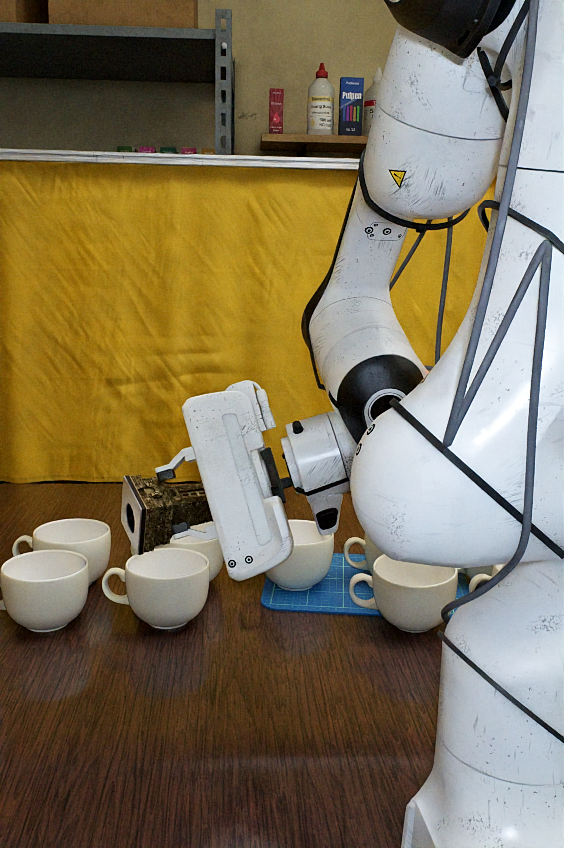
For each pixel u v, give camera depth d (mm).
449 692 555
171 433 1681
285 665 954
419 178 623
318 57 2311
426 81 584
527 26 450
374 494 485
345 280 817
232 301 1642
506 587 571
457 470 465
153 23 1912
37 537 1170
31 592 984
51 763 764
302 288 1640
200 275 1623
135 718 840
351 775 755
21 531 1389
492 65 564
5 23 1811
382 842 670
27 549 1307
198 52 1956
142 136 2338
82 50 1960
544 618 529
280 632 1037
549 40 431
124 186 1582
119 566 1244
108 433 1677
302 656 976
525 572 568
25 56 2034
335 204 1613
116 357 1646
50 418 1672
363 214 751
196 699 878
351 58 2315
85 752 782
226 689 899
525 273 433
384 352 753
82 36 1833
